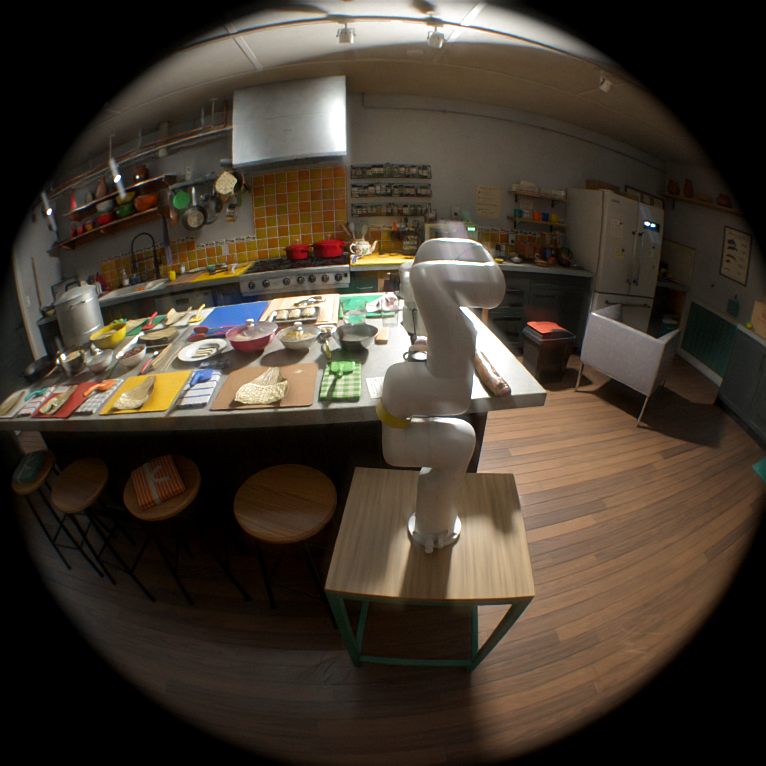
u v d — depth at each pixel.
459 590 0.652
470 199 3.174
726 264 2.415
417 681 0.979
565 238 3.295
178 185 2.482
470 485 0.930
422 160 2.937
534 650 1.039
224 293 2.749
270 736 0.711
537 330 2.659
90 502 0.921
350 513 0.854
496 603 0.640
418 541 0.767
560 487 1.864
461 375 0.592
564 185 3.116
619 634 0.993
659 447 2.067
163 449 1.349
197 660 0.958
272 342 1.344
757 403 1.851
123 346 1.410
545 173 3.045
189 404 0.943
